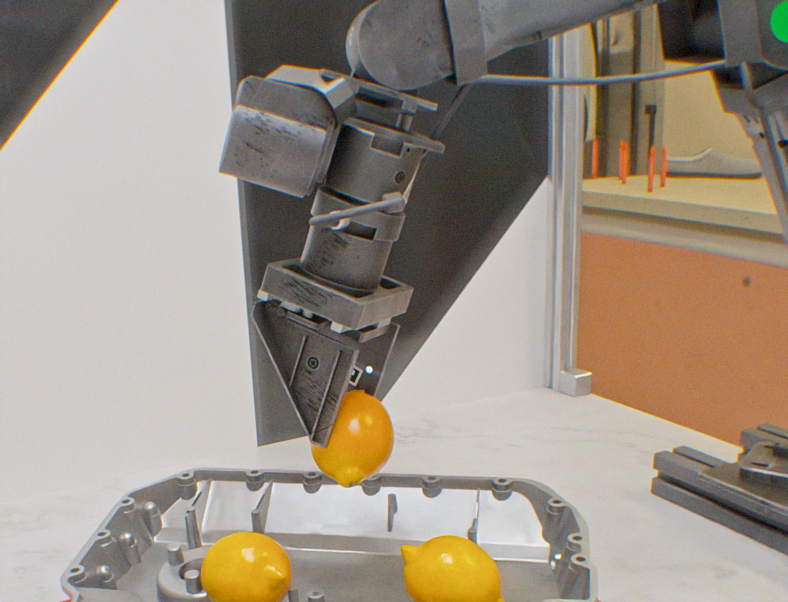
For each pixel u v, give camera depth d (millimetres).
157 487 840
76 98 855
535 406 1140
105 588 753
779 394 1891
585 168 5070
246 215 967
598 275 2307
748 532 785
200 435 1027
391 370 1105
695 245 2018
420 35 579
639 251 2162
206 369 1005
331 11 931
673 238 2071
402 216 630
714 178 2494
